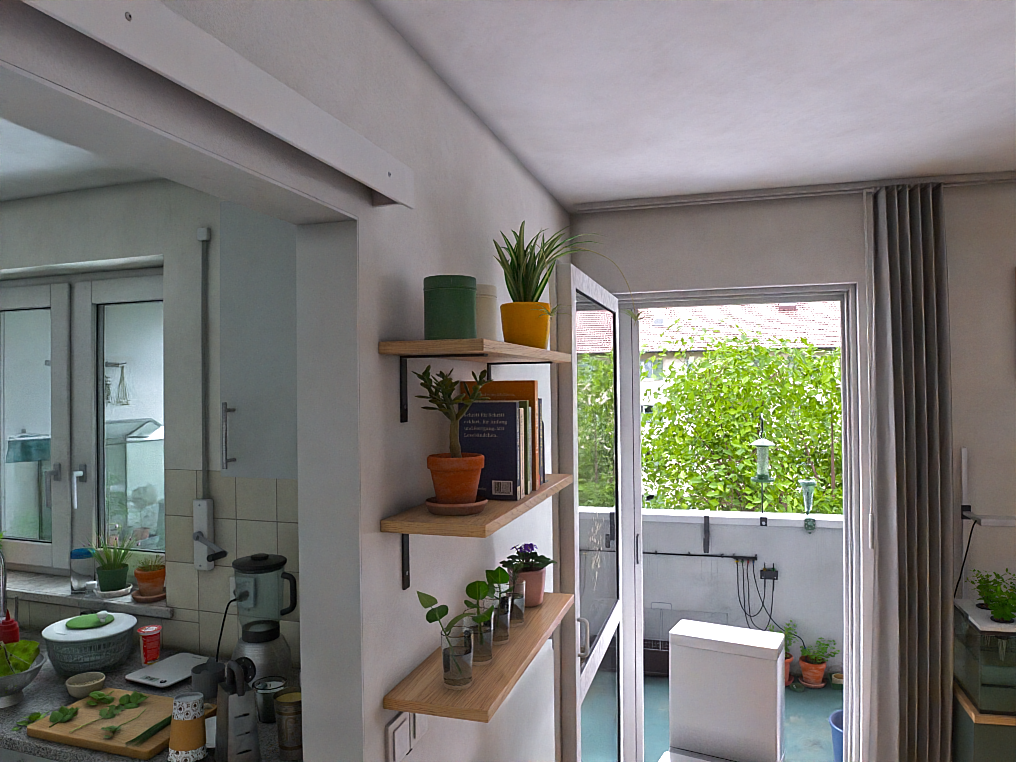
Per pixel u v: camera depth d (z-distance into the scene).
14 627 2.026
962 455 2.460
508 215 2.083
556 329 1.995
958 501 2.491
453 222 1.659
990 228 2.473
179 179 0.964
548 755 2.431
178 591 2.286
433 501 1.397
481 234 1.849
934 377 2.353
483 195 1.869
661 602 4.327
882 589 2.442
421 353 1.297
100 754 1.616
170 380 2.305
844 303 2.898
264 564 1.945
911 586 2.379
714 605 4.357
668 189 2.554
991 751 2.141
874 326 2.494
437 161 1.571
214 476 2.250
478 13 1.319
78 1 0.595
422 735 1.420
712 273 2.752
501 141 2.029
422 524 1.261
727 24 1.365
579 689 2.015
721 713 2.481
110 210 2.391
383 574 1.293
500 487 1.492
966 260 2.495
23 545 2.712
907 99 1.727
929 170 2.320
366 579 1.232
